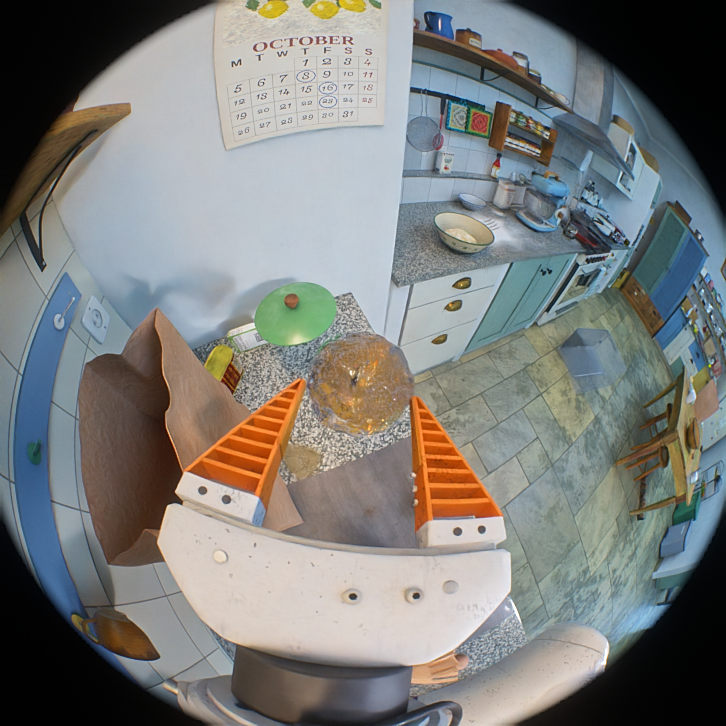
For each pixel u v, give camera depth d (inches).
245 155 12.12
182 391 8.42
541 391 61.05
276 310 18.92
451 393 60.97
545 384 62.17
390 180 18.51
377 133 14.10
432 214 39.21
